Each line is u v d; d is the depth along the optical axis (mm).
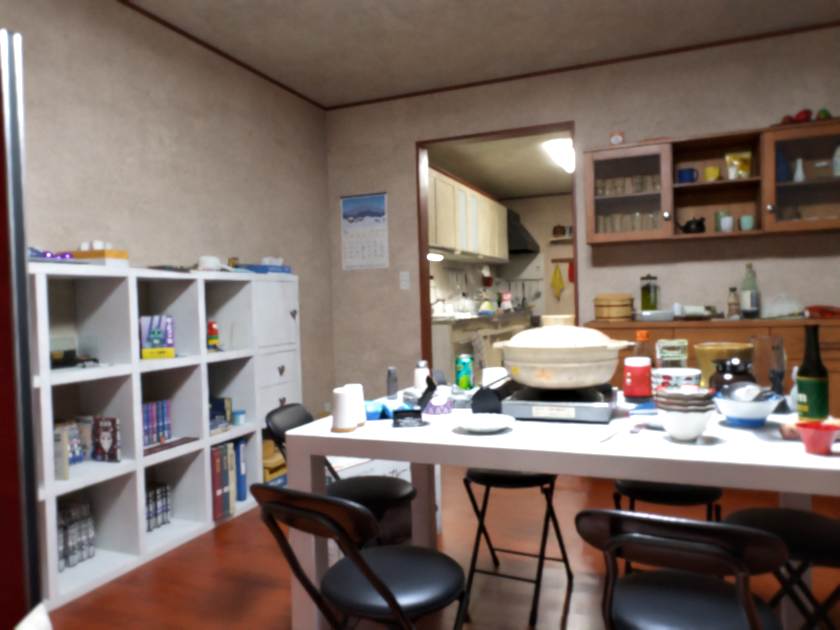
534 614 1876
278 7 2875
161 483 2794
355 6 2887
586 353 1450
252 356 3088
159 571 2345
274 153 3790
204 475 2750
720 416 1503
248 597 2115
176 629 1918
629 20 3117
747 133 3123
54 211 2430
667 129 3525
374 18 3014
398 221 4177
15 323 1365
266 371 3177
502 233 7495
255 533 2709
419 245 4112
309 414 2026
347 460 2319
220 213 3325
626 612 1087
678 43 3421
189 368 2762
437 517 2634
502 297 7411
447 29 3160
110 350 2429
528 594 2078
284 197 3879
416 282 4142
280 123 3854
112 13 2702
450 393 1959
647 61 3554
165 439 2748
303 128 4095
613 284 3664
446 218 5655
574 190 3720
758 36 3331
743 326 3044
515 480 1913
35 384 2025
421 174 4129
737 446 1206
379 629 1883
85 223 2558
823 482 1053
